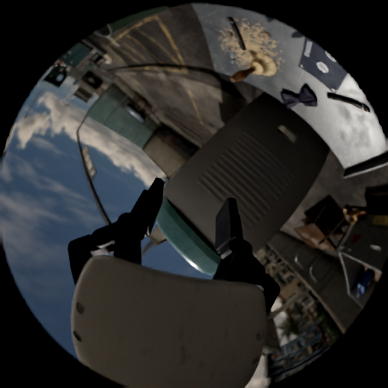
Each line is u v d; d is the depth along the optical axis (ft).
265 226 1.346
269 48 0.276
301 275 7.669
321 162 1.121
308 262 8.072
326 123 0.517
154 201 0.270
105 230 0.201
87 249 0.166
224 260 0.281
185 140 21.524
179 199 1.625
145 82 7.346
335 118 0.375
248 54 0.481
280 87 0.644
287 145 1.278
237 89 3.307
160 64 3.864
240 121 1.447
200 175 1.566
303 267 7.526
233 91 3.564
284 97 0.675
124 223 0.210
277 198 1.306
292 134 1.246
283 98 0.696
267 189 1.354
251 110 1.403
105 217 6.708
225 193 1.482
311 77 0.268
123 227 0.203
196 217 1.562
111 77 9.624
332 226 3.431
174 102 8.640
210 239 1.509
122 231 0.197
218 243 0.311
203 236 1.532
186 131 15.406
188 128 13.405
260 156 1.368
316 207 4.821
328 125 0.510
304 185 1.215
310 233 4.631
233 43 0.413
